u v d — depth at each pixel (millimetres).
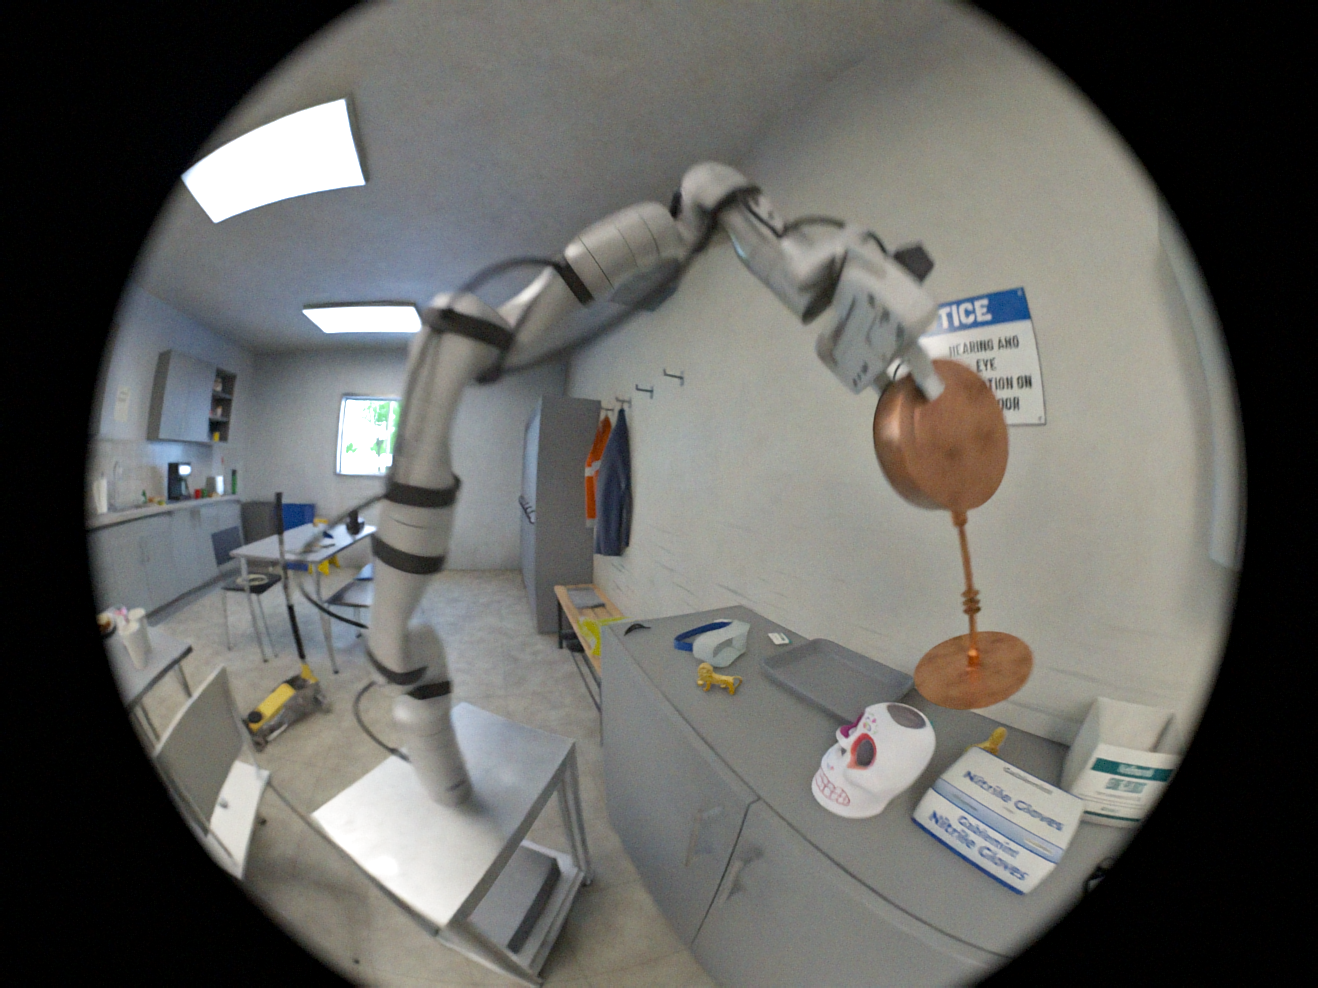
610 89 661
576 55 478
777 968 152
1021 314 333
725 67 542
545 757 529
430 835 274
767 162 864
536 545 2391
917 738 255
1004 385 391
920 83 270
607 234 277
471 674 1733
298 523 2494
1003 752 265
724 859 327
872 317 213
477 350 279
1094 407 240
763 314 965
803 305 273
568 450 2451
